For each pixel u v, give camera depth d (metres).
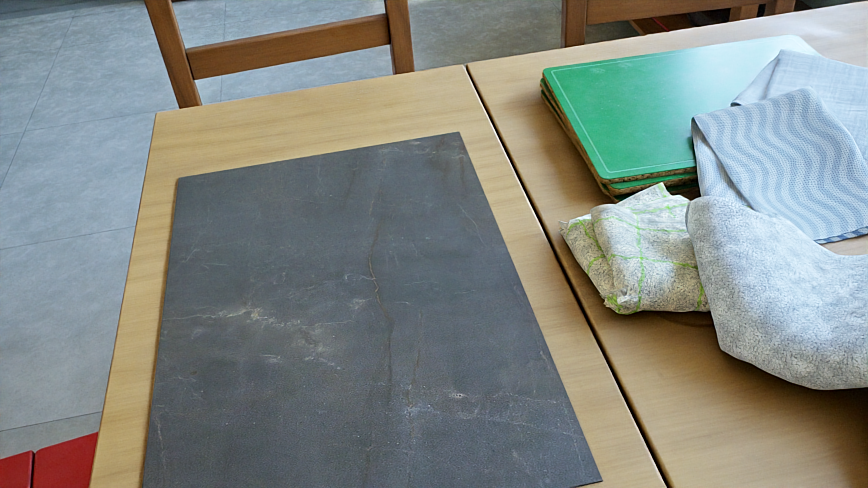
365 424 0.525
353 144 0.800
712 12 2.145
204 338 0.598
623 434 0.505
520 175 0.737
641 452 0.494
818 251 0.567
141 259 0.681
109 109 2.463
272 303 0.623
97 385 1.571
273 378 0.562
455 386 0.544
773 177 0.672
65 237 1.961
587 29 2.655
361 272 0.644
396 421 0.525
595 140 0.728
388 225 0.689
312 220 0.703
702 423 0.507
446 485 0.484
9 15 3.131
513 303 0.603
